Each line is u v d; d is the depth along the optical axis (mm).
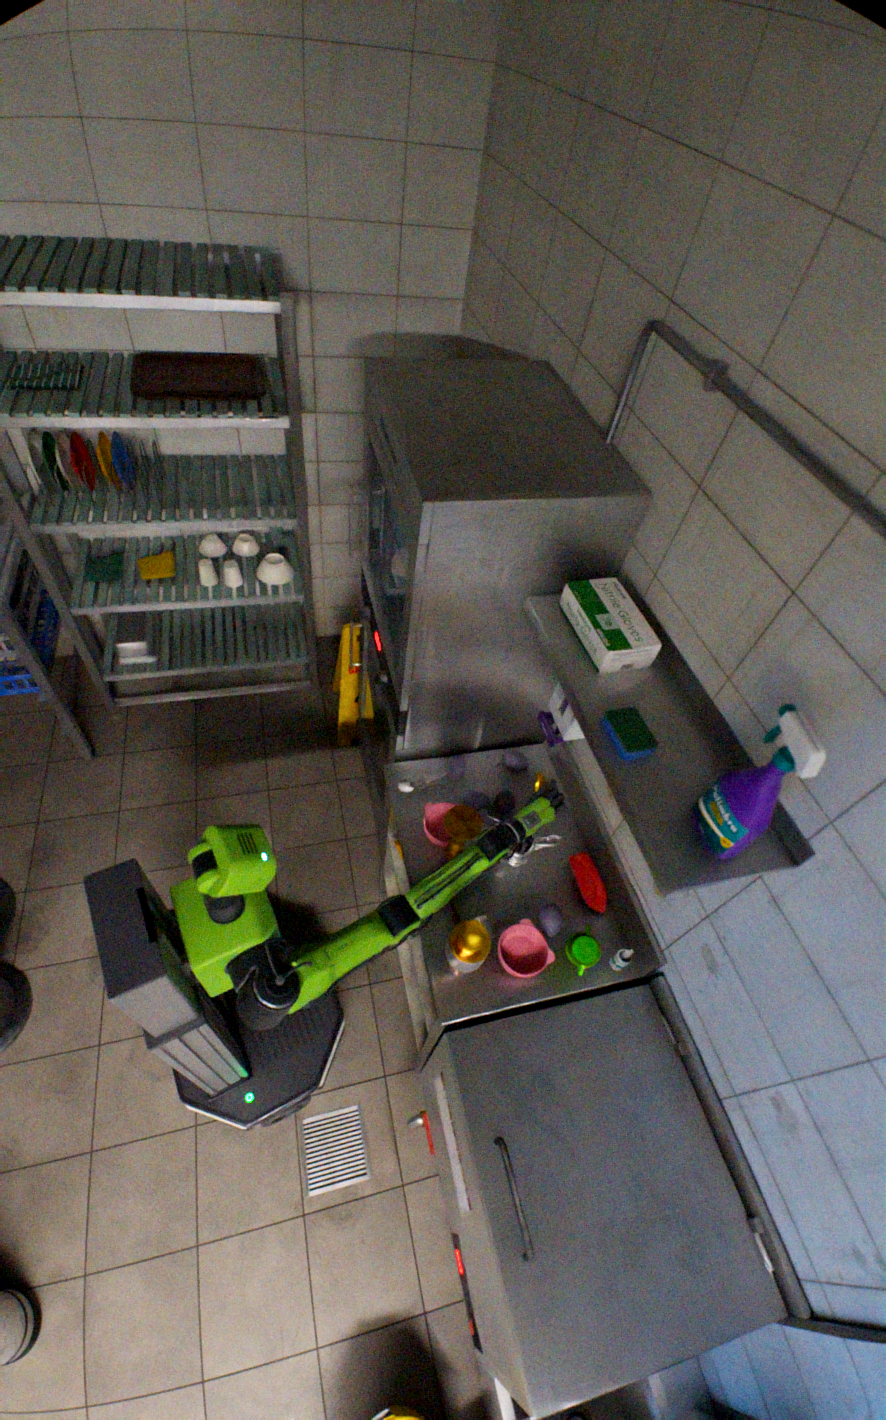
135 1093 1926
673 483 1180
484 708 1685
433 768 1768
